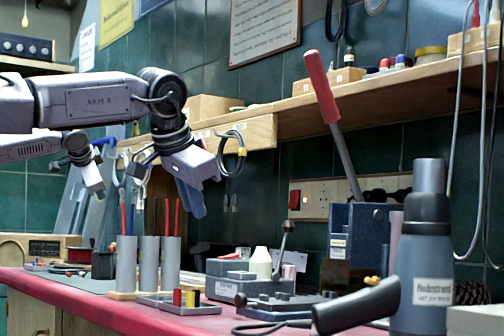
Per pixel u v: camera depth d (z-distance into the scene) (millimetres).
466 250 1139
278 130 1454
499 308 677
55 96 889
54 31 3028
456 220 1157
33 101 861
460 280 1150
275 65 1633
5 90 860
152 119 1025
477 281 1120
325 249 1467
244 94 1757
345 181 1359
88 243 2477
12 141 1504
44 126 898
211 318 933
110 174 2513
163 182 1978
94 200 2483
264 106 1254
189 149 1014
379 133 1321
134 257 1131
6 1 2912
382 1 1272
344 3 1370
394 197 1164
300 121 1322
